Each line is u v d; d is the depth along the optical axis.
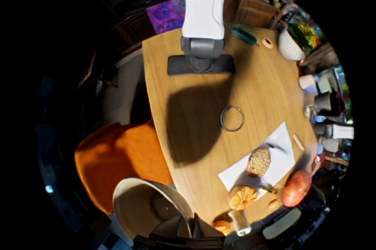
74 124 1.125
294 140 0.261
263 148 0.258
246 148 0.270
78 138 1.120
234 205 0.223
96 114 1.074
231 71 0.258
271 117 0.265
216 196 0.276
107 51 0.756
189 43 0.132
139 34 0.792
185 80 0.274
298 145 0.253
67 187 0.581
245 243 0.862
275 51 0.257
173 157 0.279
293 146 0.261
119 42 0.739
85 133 1.101
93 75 0.580
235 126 0.271
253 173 0.253
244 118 0.269
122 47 0.852
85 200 0.771
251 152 0.269
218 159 0.274
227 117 0.271
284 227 0.238
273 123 0.265
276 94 0.263
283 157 0.264
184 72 0.263
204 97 0.273
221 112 0.269
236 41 0.264
